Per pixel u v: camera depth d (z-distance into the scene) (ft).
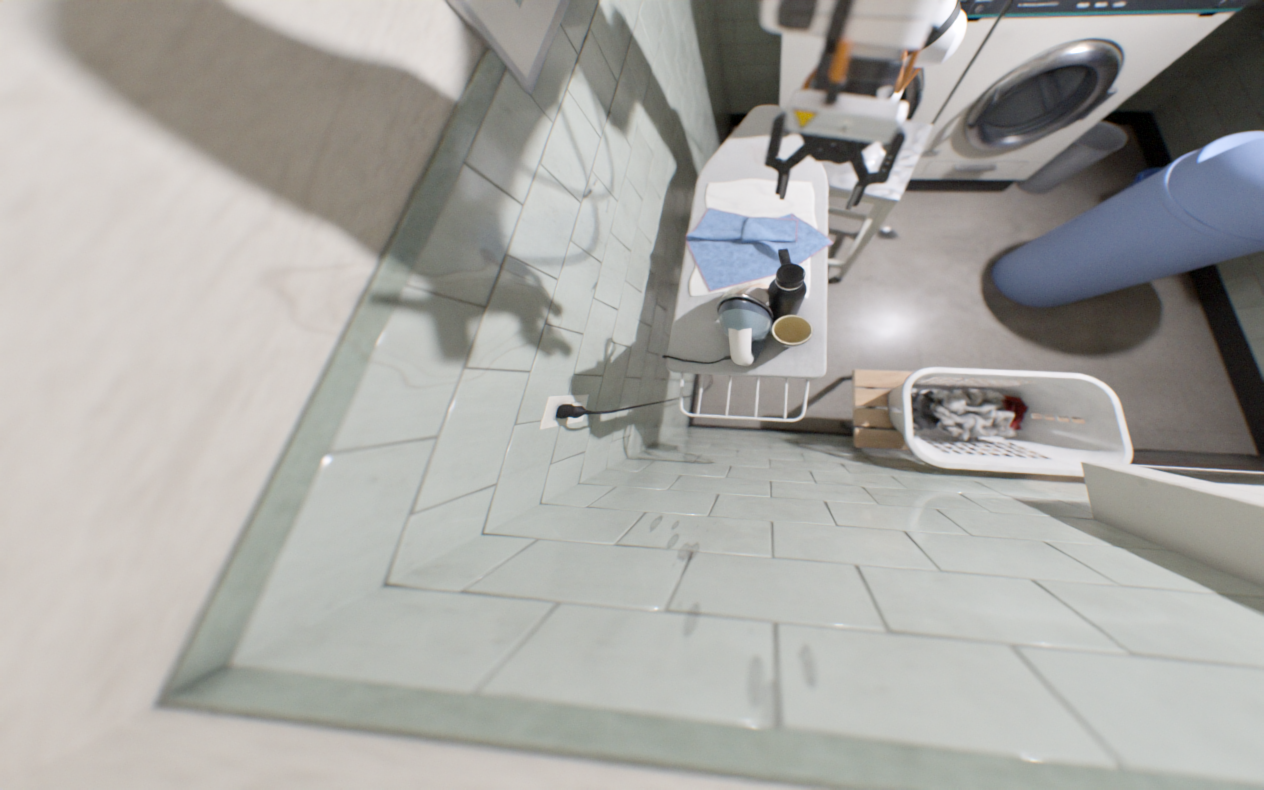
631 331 2.539
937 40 2.076
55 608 0.515
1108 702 0.694
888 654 0.792
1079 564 1.270
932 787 0.524
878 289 5.454
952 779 0.536
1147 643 0.869
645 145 2.569
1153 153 5.887
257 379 0.703
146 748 0.540
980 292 5.349
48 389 0.499
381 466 0.931
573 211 1.726
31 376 0.487
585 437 1.984
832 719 0.630
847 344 5.176
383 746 0.559
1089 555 1.347
